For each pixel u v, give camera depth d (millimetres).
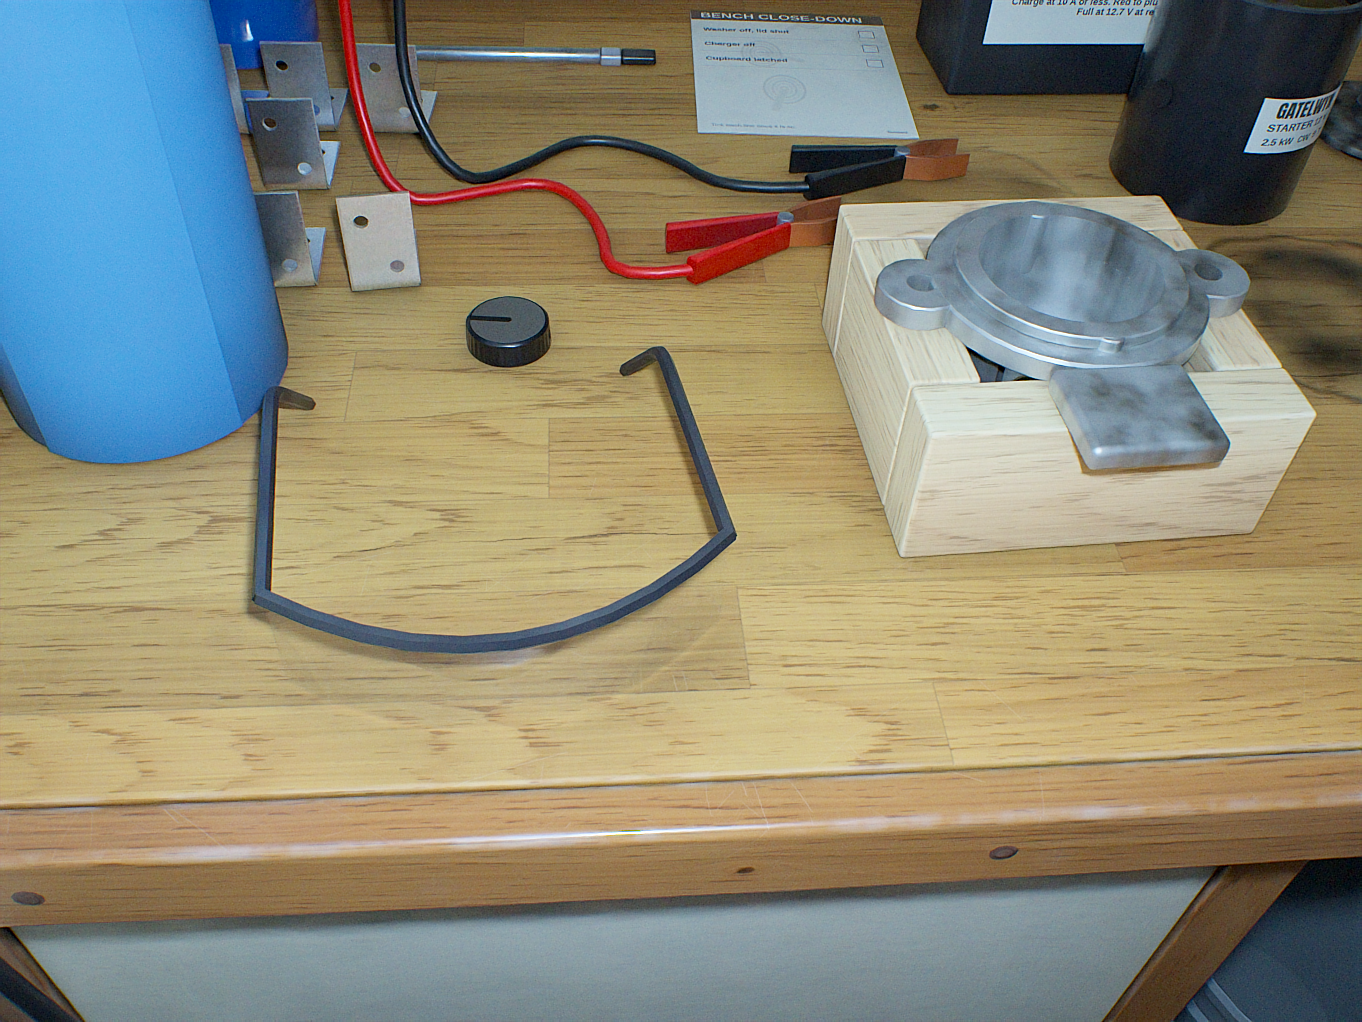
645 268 550
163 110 386
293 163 584
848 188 615
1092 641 424
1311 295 576
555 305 544
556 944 498
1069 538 450
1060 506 437
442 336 525
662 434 488
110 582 423
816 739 391
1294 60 551
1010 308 428
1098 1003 593
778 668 410
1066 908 512
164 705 389
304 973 500
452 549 441
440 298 544
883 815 373
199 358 445
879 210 496
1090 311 491
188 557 432
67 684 393
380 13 740
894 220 491
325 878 368
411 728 387
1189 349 429
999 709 403
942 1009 582
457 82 683
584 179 618
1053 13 665
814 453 484
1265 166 591
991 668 414
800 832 370
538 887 382
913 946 527
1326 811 388
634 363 488
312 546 439
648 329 535
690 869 381
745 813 372
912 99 693
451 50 697
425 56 697
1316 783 388
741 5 769
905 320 439
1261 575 449
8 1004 495
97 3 351
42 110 361
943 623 427
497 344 505
